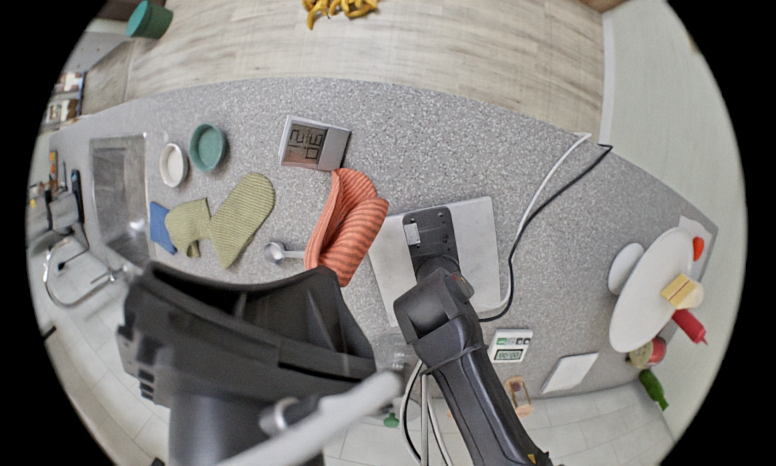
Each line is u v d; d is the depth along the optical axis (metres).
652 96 0.568
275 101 0.349
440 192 0.369
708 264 0.309
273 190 0.394
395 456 0.362
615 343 0.301
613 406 0.413
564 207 0.350
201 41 1.072
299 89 0.340
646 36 0.463
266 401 0.051
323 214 0.192
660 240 0.236
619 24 0.628
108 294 0.481
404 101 0.333
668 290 0.246
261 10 1.001
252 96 0.348
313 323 0.111
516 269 0.393
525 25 0.904
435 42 1.016
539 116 1.067
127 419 0.207
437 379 0.218
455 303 0.239
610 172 0.317
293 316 0.111
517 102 1.063
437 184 0.366
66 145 0.447
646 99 0.614
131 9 0.633
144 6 0.654
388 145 0.356
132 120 0.380
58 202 0.374
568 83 0.974
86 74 1.115
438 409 0.486
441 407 0.492
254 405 0.053
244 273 0.461
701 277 0.329
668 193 0.299
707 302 0.281
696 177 0.383
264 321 0.096
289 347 0.077
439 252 0.373
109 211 0.576
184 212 0.428
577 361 0.437
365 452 0.364
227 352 0.051
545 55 0.946
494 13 0.910
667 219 0.315
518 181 0.349
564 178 0.336
